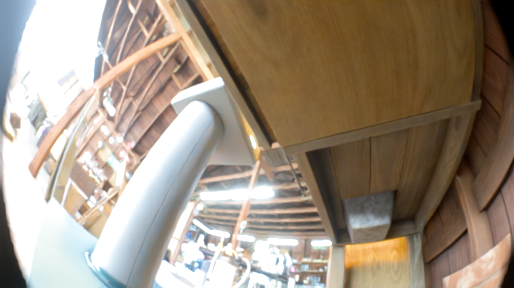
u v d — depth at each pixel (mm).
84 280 84
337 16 160
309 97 259
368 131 263
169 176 327
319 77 230
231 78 276
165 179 317
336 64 207
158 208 285
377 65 183
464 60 82
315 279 4408
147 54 1351
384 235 560
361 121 255
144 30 1999
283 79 250
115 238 197
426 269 433
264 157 3274
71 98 2783
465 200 187
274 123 316
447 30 80
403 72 169
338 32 175
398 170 441
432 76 143
